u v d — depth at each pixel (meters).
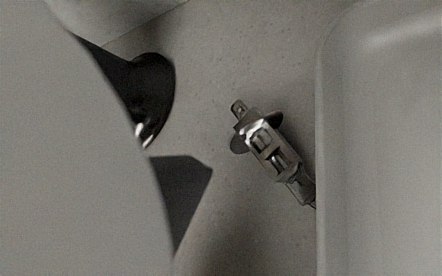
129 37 0.268
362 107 0.139
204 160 0.189
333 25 0.137
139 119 0.216
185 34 0.227
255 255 0.156
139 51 0.255
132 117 0.215
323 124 0.130
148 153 0.219
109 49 0.282
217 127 0.190
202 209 0.181
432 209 0.117
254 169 0.168
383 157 0.131
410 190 0.122
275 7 0.187
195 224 0.182
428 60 0.130
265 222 0.157
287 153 0.146
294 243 0.147
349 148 0.134
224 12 0.210
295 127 0.161
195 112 0.203
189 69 0.216
